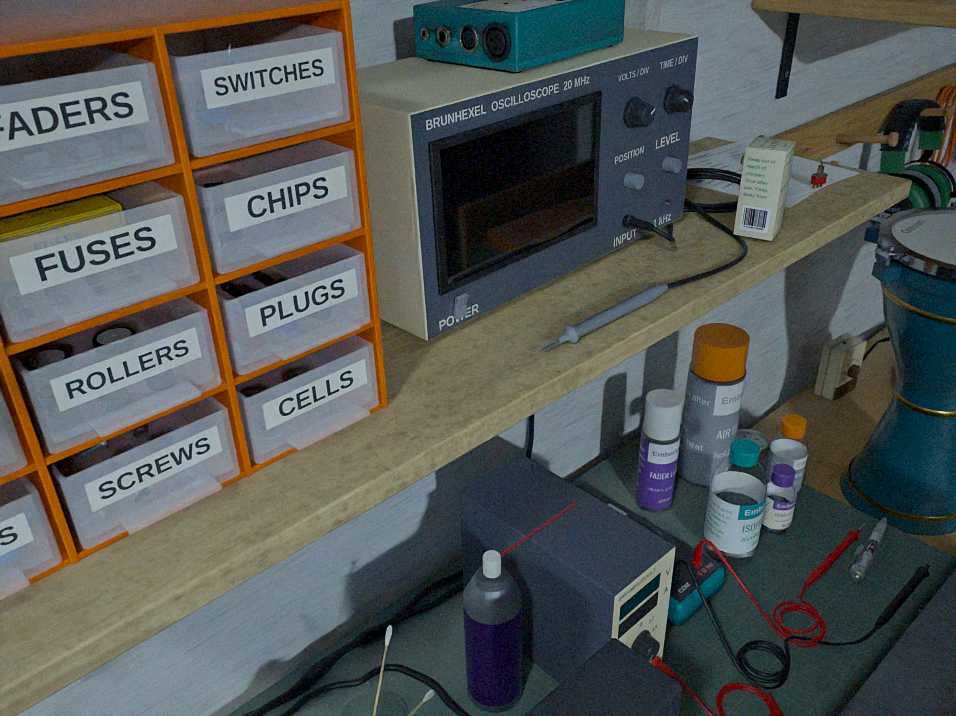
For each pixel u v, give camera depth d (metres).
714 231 0.735
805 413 1.454
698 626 0.870
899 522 1.197
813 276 1.416
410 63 0.618
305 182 0.411
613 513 0.782
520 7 0.573
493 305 0.601
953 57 1.489
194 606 0.396
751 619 0.876
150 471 0.409
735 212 0.772
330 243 0.439
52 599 0.384
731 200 0.799
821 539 0.975
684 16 0.926
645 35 0.677
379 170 0.532
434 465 0.481
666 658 0.836
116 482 0.399
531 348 0.568
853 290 1.563
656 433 0.965
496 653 0.744
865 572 0.930
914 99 1.336
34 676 0.351
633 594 0.718
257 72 0.374
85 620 0.372
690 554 0.908
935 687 0.676
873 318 1.692
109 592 0.386
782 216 0.719
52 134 0.326
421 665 0.836
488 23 0.566
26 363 0.426
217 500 0.440
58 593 0.387
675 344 1.174
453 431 0.488
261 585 0.791
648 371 1.149
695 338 0.982
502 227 0.576
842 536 0.979
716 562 0.897
